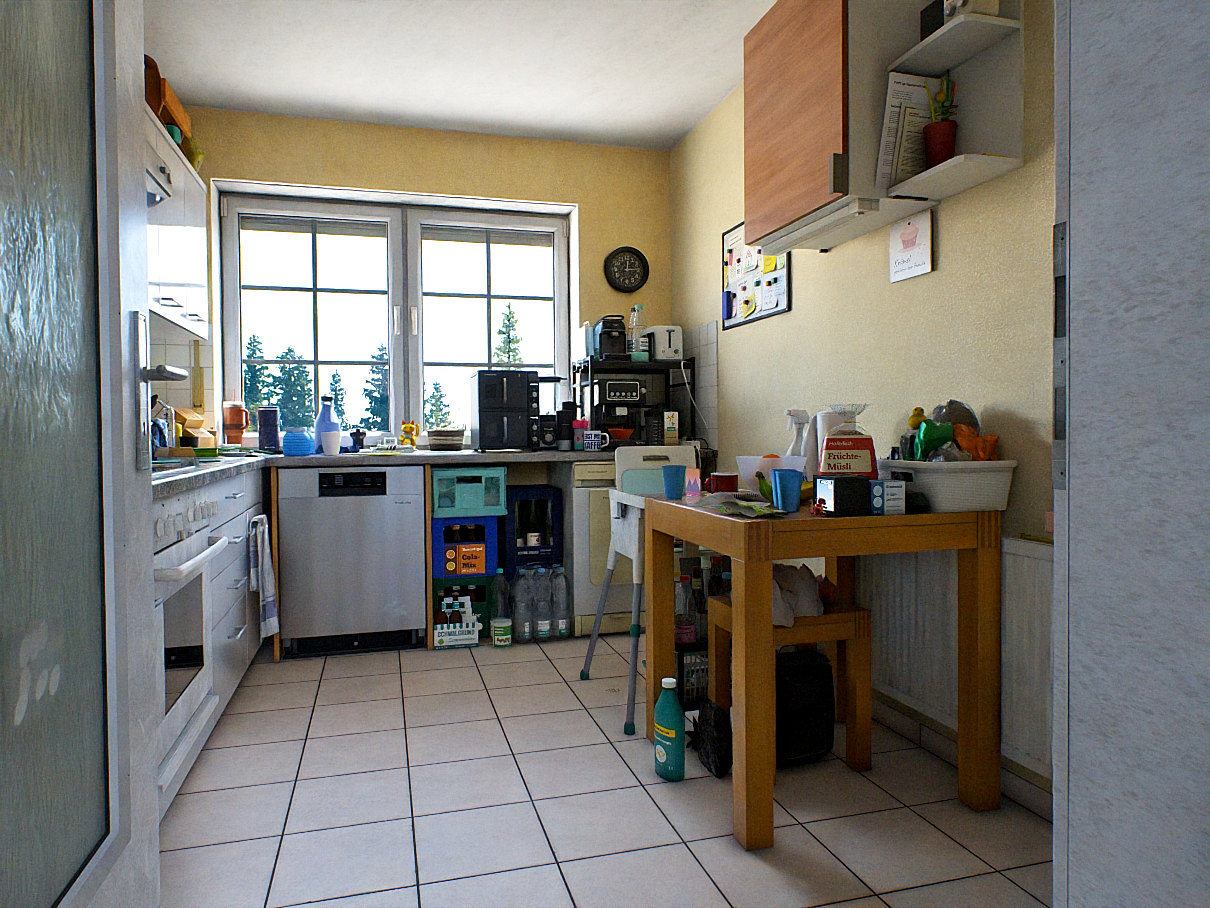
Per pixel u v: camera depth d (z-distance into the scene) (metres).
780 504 1.952
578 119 3.857
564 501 3.737
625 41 3.087
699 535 1.998
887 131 2.130
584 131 4.012
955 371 2.182
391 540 3.365
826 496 1.864
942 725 2.252
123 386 1.062
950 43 2.005
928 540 1.883
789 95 2.408
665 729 2.123
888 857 1.738
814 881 1.648
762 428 3.292
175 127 2.950
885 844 1.792
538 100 3.631
